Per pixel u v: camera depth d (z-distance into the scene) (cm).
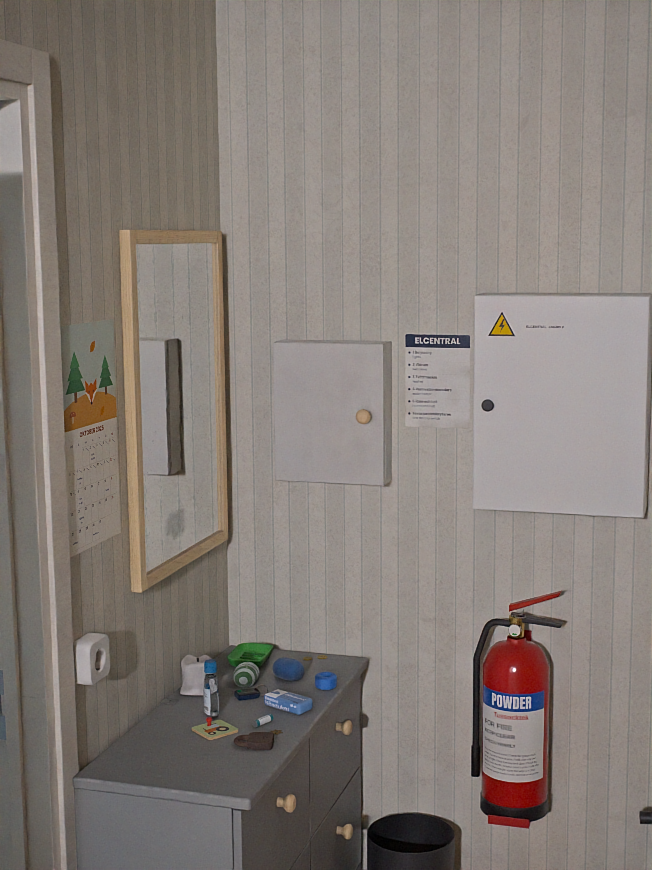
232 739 249.1
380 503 293.4
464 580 290.2
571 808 290.8
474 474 272.0
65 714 228.9
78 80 227.4
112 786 229.9
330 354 283.6
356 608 299.0
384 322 286.7
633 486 262.5
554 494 267.6
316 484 297.3
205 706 260.8
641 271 268.7
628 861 288.8
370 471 284.9
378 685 300.2
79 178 229.1
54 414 221.1
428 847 298.9
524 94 270.3
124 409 250.1
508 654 274.2
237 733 252.1
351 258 286.7
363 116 281.1
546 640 286.7
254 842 231.1
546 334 263.1
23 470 218.7
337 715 280.9
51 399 219.9
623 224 268.3
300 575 301.9
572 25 265.4
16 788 227.5
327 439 286.8
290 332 293.6
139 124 251.8
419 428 288.0
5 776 229.2
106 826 232.1
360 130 281.8
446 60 274.0
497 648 277.1
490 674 275.7
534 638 287.4
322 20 280.6
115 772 234.1
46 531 222.1
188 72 273.9
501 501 271.1
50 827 228.0
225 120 290.5
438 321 283.0
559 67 267.4
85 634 237.7
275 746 245.5
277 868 244.4
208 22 283.5
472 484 286.3
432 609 293.5
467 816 298.6
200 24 279.2
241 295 295.7
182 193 273.2
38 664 223.6
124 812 230.5
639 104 263.8
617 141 266.2
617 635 281.8
